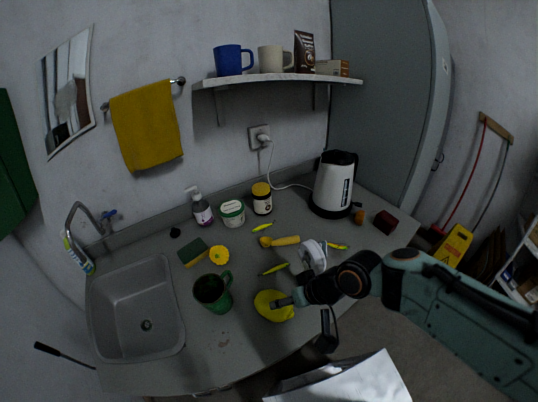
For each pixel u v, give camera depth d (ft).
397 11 0.909
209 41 1.320
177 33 1.091
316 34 1.825
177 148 1.594
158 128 1.339
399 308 0.394
